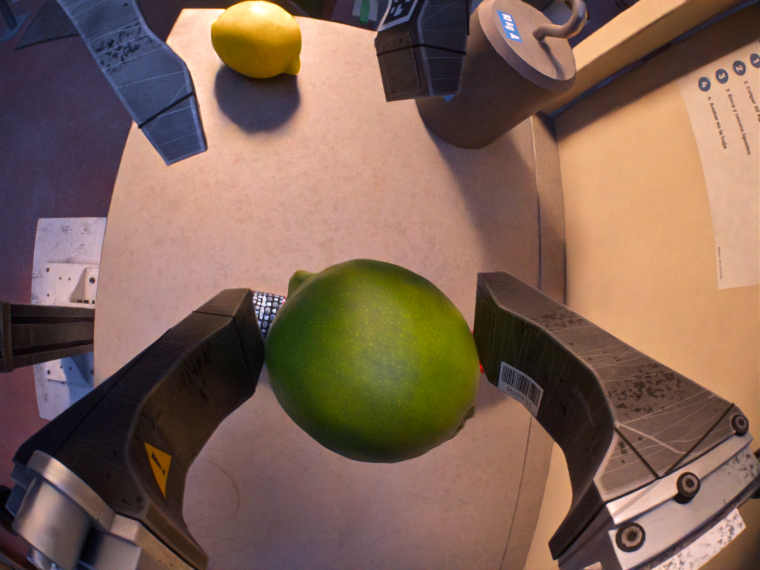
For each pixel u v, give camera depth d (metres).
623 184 0.326
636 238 0.308
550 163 0.422
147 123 0.058
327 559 0.284
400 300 0.096
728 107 0.182
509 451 0.360
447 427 0.095
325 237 0.323
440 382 0.092
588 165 0.378
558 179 0.424
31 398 0.705
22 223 0.754
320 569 0.280
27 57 0.734
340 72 0.346
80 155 0.850
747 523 0.102
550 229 0.408
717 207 0.211
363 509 0.303
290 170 0.319
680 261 0.254
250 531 0.267
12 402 0.665
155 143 0.060
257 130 0.313
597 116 0.358
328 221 0.325
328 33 0.347
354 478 0.305
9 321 0.189
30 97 0.760
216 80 0.304
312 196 0.323
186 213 0.286
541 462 0.373
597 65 0.311
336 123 0.338
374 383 0.087
